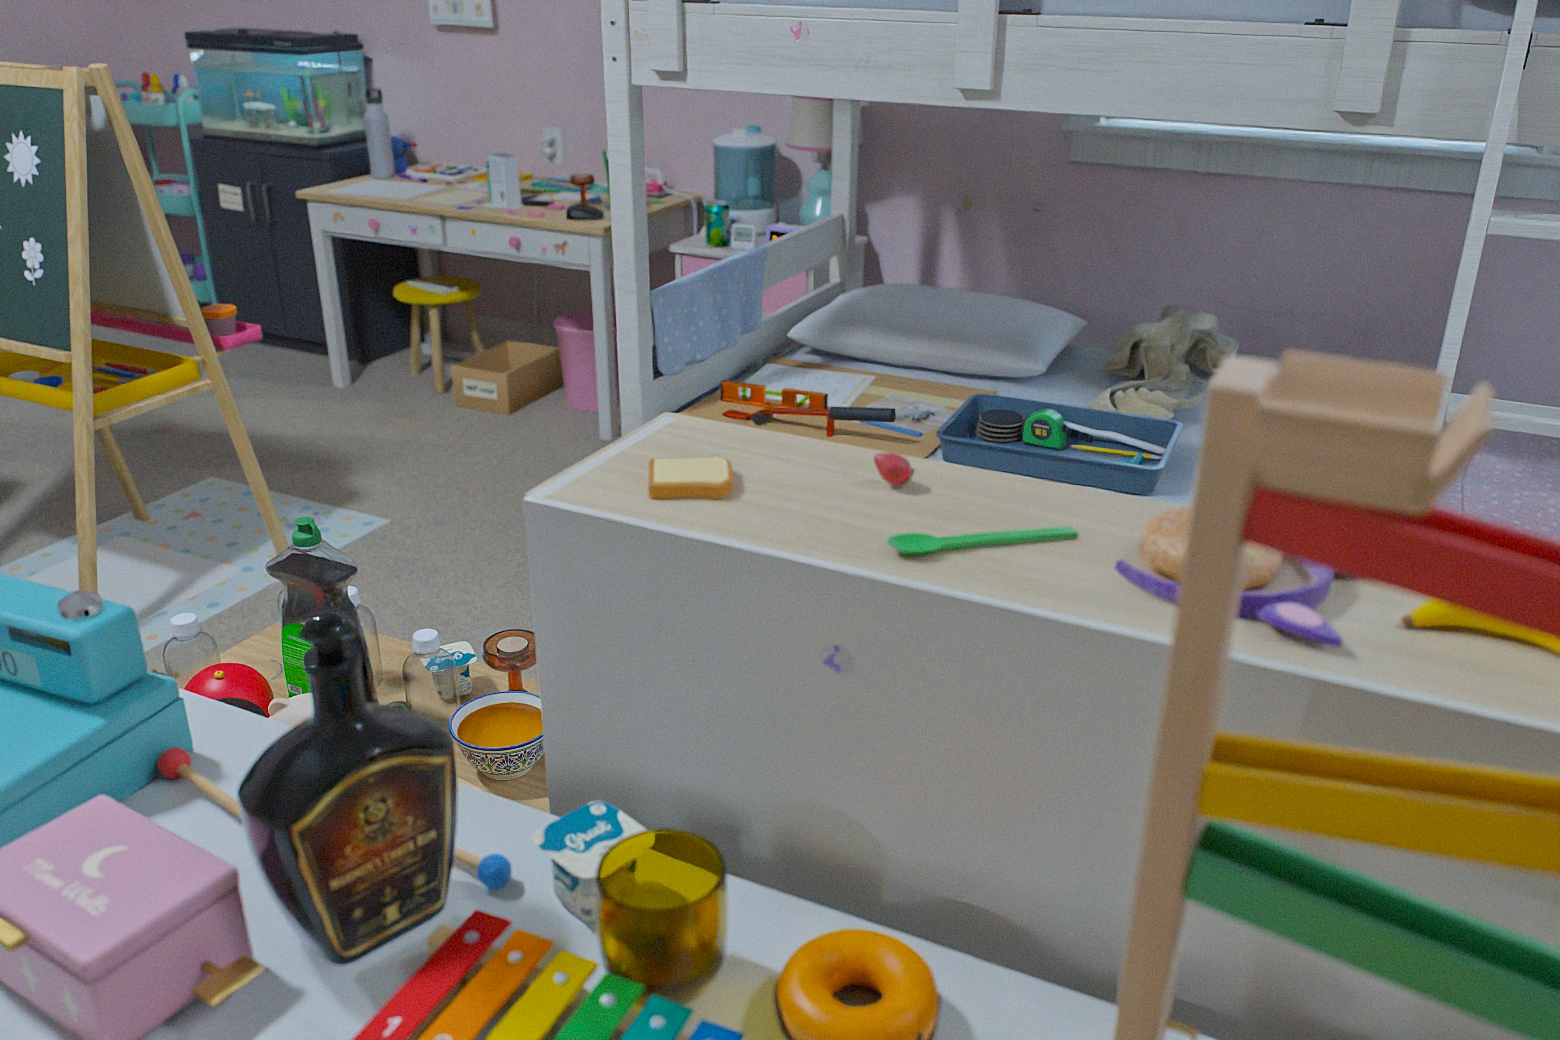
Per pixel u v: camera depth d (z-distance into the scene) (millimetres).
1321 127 1871
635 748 960
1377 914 578
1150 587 784
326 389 4203
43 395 2639
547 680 975
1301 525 502
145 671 1004
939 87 2095
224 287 4560
